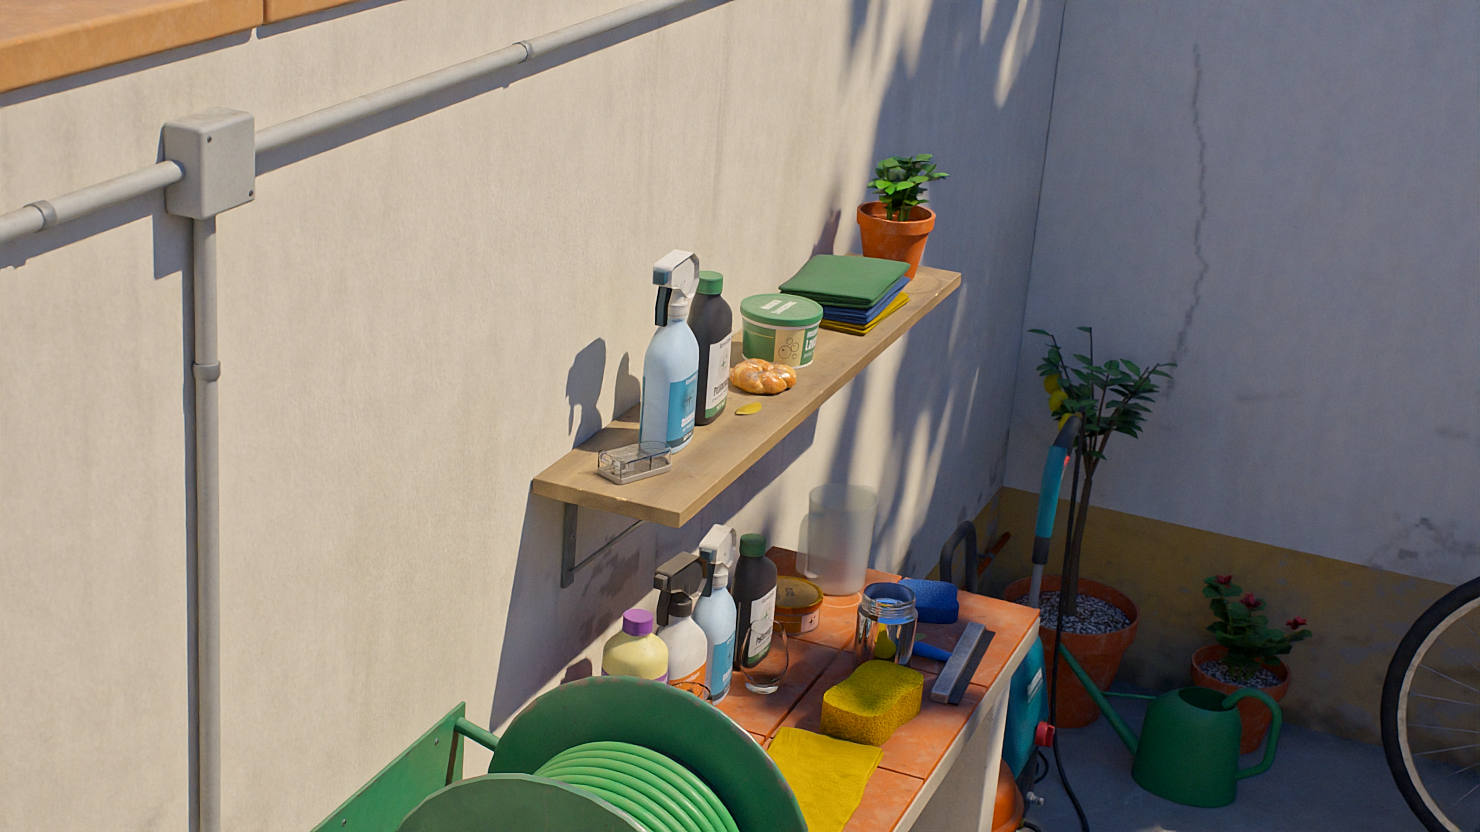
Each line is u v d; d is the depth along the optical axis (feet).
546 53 8.257
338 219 7.117
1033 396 16.702
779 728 10.070
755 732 10.053
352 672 7.832
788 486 12.060
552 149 8.469
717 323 9.414
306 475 7.257
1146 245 16.010
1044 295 16.421
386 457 7.737
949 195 13.910
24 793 6.208
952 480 15.517
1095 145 15.926
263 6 6.459
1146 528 16.680
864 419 13.167
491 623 8.831
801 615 10.959
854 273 11.185
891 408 13.669
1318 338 15.747
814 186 11.437
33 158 5.687
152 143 6.132
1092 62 15.750
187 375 6.511
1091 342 15.992
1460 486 15.695
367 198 7.259
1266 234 15.659
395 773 8.253
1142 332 16.223
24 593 6.018
